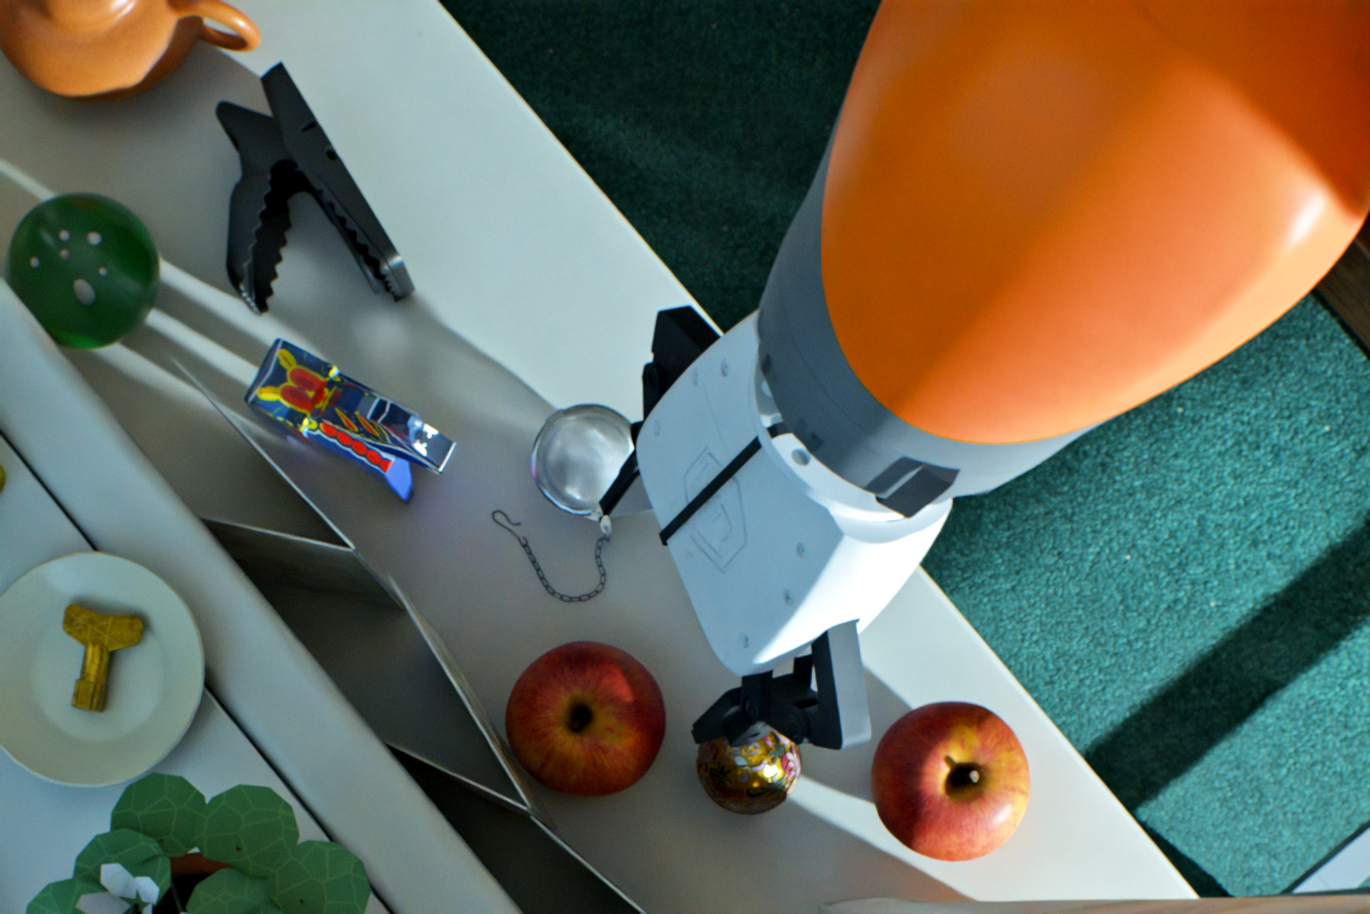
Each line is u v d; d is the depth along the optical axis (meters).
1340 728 1.593
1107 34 0.438
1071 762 0.918
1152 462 1.606
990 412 0.543
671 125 1.637
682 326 0.726
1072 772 0.918
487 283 0.940
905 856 0.923
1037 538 1.612
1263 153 0.442
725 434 0.674
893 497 0.603
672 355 0.735
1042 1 0.442
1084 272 0.474
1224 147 0.442
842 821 0.925
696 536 0.710
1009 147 0.460
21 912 0.763
